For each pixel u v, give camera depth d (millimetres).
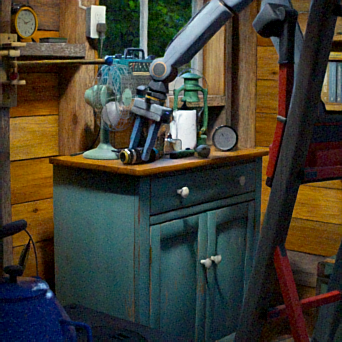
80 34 2404
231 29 3090
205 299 2415
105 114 2241
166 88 2119
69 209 2287
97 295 2246
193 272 2351
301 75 1763
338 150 1980
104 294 2224
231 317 2579
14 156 2377
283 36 1814
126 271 2148
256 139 3329
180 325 2323
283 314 2021
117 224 2151
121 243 2149
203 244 2369
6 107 2143
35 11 2377
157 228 2161
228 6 2028
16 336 1062
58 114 2534
